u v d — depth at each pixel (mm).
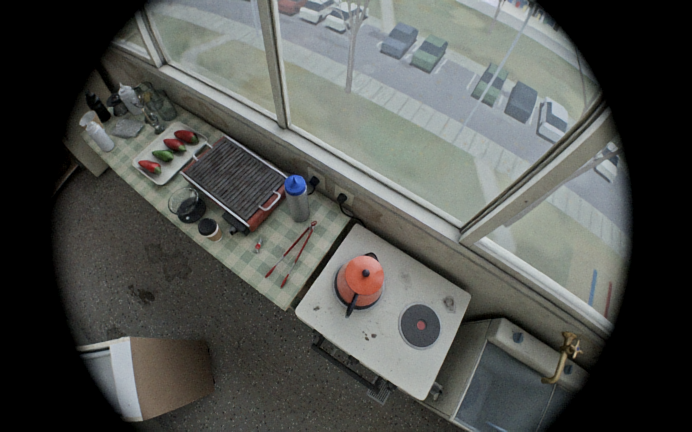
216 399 1416
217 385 1450
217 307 1643
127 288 1634
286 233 979
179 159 1084
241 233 935
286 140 942
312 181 977
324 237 983
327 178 962
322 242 974
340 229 1002
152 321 1565
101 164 1904
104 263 1688
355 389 1503
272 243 959
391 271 954
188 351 1214
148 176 1024
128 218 1849
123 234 1792
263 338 1588
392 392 1507
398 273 953
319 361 1557
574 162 416
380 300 904
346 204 1036
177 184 1035
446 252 880
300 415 1421
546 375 871
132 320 1552
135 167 1029
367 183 897
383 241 1002
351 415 1440
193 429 1329
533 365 869
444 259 924
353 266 795
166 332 1547
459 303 920
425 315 888
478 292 962
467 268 879
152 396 821
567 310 736
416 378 807
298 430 1385
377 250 985
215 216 988
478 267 834
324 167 930
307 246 963
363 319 876
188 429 1324
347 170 915
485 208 707
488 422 798
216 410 1390
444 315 899
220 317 1619
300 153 951
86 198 1889
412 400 1493
